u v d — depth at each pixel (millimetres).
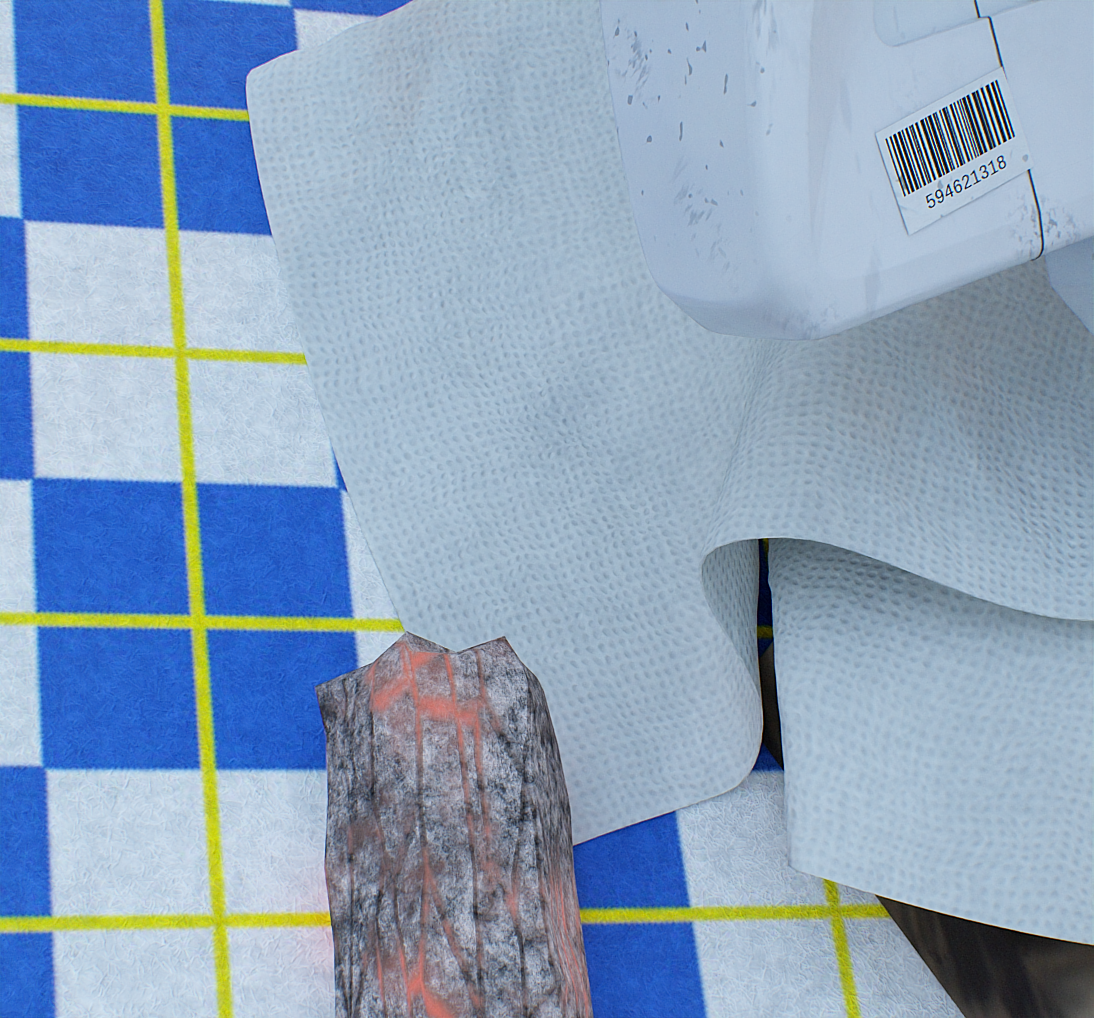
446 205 571
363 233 562
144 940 478
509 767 471
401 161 573
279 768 501
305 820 498
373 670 479
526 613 530
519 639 527
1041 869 486
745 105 410
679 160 428
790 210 414
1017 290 520
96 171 553
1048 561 492
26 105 556
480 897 458
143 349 536
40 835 482
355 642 518
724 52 412
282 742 504
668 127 429
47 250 541
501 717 474
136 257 546
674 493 552
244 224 557
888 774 489
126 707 499
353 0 593
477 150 579
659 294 570
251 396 538
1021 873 486
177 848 488
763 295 420
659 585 541
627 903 508
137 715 499
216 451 530
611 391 561
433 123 579
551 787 478
